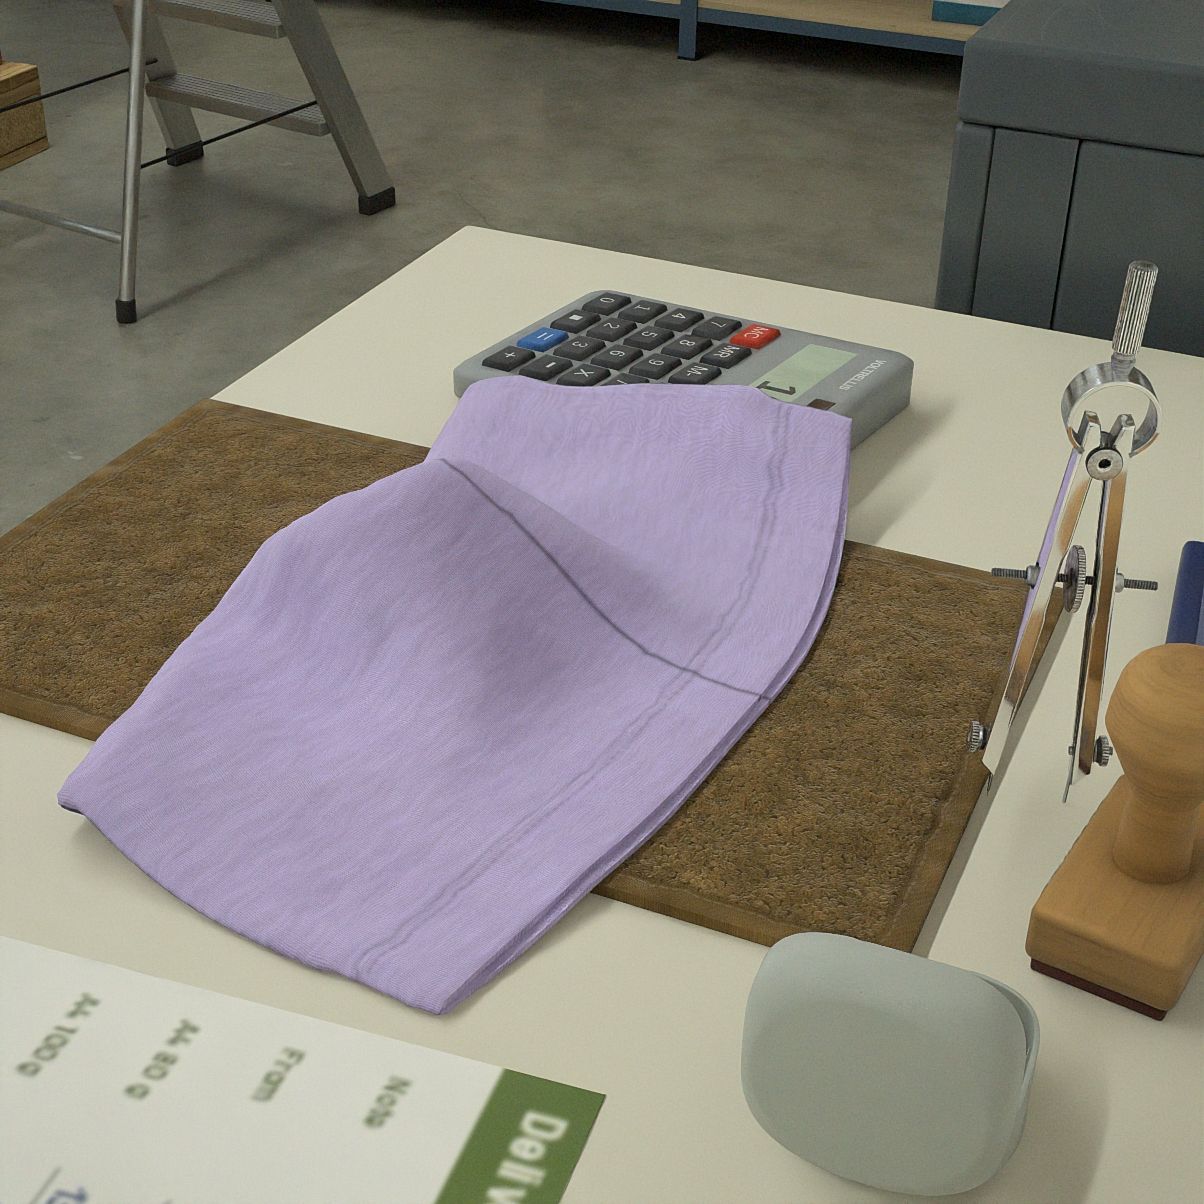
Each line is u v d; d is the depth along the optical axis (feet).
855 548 1.942
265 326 8.447
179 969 1.410
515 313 2.488
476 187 10.074
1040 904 1.390
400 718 1.606
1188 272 2.491
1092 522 2.021
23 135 10.299
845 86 11.778
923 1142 1.148
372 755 1.581
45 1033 1.348
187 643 1.691
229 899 1.459
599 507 1.947
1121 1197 1.237
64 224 8.614
